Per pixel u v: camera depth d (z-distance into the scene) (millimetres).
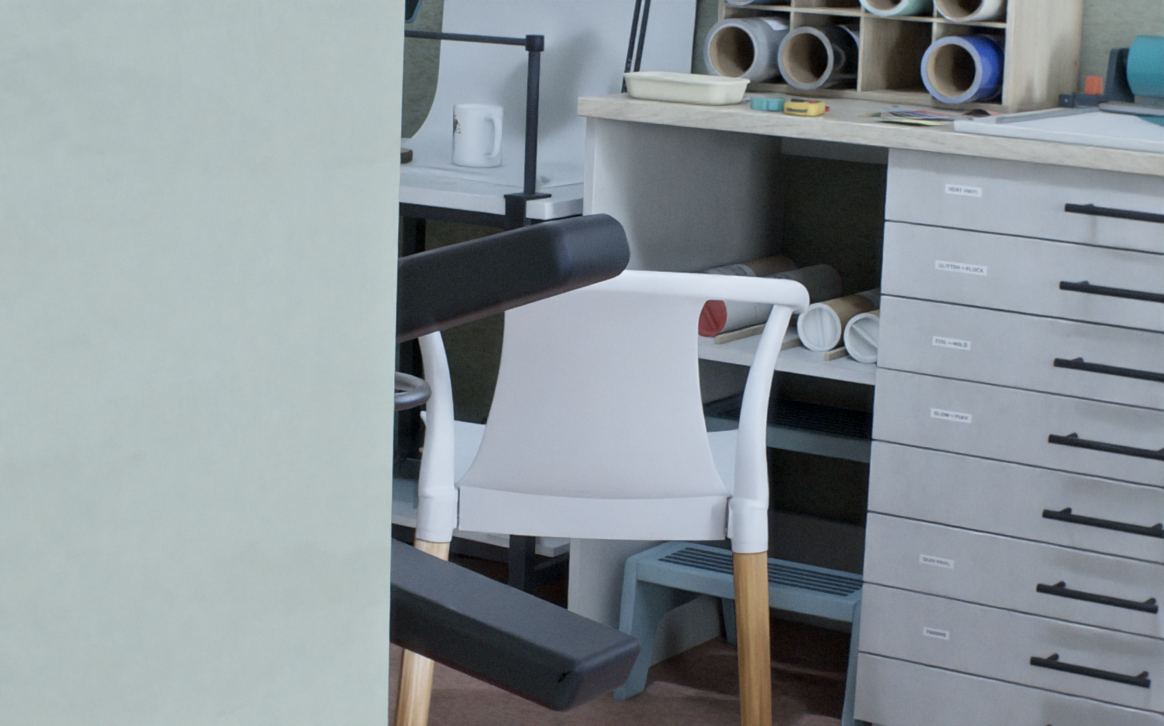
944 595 3325
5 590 279
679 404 2950
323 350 324
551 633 412
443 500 2991
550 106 4214
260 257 310
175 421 301
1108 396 3156
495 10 4269
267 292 312
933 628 3340
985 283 3231
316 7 313
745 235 3940
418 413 4455
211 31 297
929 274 3274
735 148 3877
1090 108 3442
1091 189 3131
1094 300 3149
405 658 3022
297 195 315
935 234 3261
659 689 3759
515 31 4249
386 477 339
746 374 4004
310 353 321
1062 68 3686
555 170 3983
